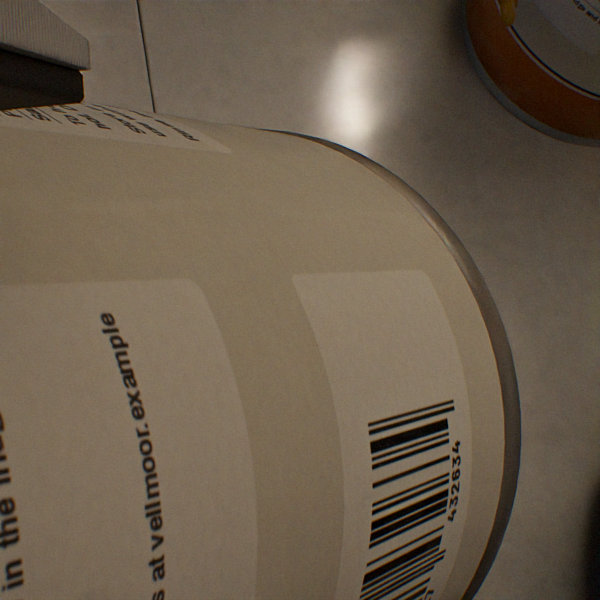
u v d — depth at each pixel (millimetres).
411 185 382
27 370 74
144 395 83
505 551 347
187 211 100
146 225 93
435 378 123
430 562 124
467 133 393
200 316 92
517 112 396
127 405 81
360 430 108
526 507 353
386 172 148
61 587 73
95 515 76
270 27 390
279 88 383
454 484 126
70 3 377
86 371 79
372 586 112
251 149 125
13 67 65
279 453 96
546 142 399
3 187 83
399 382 116
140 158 103
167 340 87
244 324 97
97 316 82
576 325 377
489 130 395
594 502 358
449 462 124
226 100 377
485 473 133
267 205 113
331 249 116
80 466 76
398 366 117
